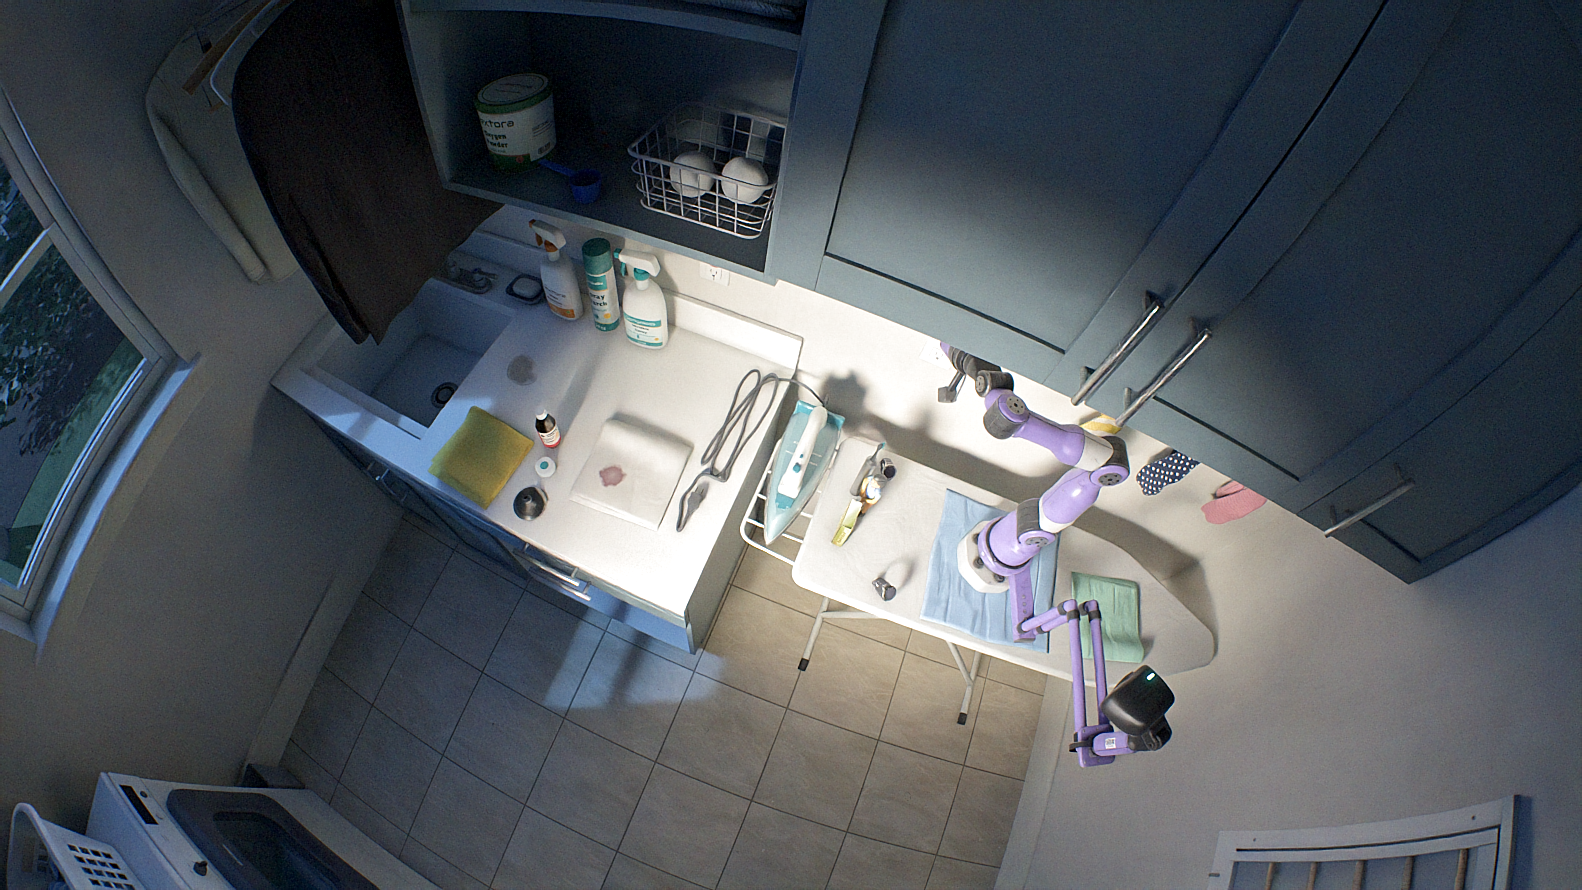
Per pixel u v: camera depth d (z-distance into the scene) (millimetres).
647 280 1110
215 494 948
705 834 1495
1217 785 888
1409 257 294
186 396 789
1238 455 583
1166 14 278
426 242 878
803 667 1797
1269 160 317
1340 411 461
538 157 771
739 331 1246
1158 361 536
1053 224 475
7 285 270
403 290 864
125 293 587
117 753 572
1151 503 1218
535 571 1196
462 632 1681
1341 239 330
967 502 1193
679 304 1239
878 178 509
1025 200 467
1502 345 261
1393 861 370
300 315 1100
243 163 685
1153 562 1414
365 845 1160
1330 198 311
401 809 1325
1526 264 196
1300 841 578
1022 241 504
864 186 522
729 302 1206
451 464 1032
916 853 1534
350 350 1260
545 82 703
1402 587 612
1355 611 716
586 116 878
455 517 1372
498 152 735
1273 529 1059
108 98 339
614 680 1704
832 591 1055
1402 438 424
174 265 664
